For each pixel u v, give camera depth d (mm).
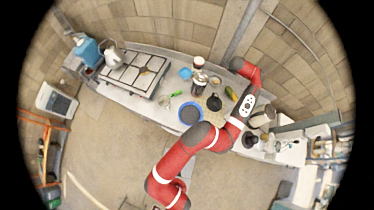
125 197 1155
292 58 478
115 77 686
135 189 1229
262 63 706
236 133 405
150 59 718
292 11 213
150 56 761
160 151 1460
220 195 1284
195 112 731
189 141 343
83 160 1232
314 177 1248
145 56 760
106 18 693
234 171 1419
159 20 694
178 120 712
